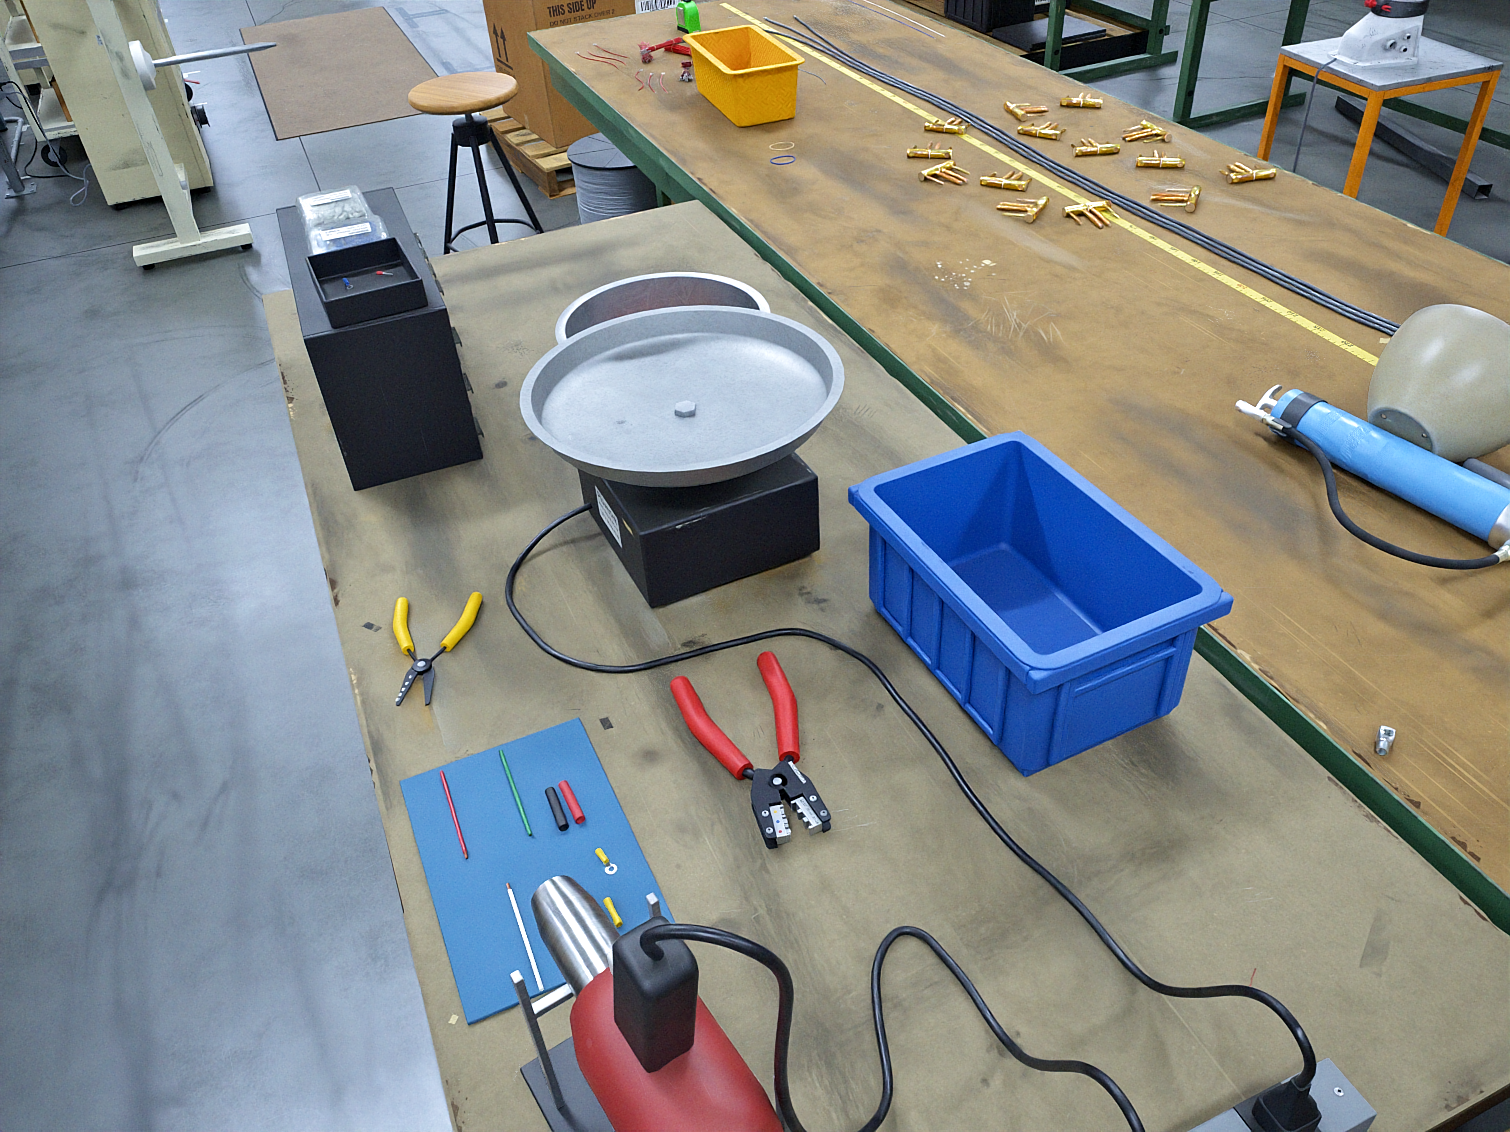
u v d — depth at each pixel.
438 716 1.107
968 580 1.193
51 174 5.015
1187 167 2.065
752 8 3.093
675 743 1.064
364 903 1.998
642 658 1.154
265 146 5.145
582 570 1.269
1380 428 1.299
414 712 1.113
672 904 0.929
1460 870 0.927
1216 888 0.913
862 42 2.788
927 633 1.079
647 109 2.486
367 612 1.234
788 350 1.275
